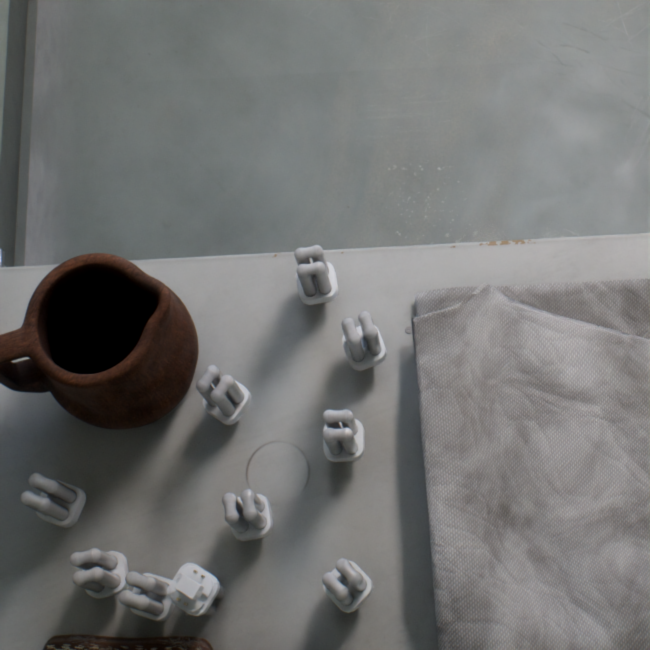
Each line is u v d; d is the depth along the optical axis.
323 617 1.266
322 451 1.316
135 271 1.190
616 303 1.351
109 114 2.403
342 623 1.264
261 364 1.344
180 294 1.368
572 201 2.345
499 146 2.379
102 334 1.344
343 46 2.443
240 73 2.427
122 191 2.356
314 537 1.290
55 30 2.456
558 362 1.324
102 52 2.442
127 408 1.229
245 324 1.357
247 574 1.279
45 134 2.391
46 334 1.222
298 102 2.408
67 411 1.257
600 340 1.333
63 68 2.432
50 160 2.375
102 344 1.341
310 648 1.257
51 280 1.194
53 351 1.261
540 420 1.306
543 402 1.312
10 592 1.275
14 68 2.373
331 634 1.261
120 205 2.348
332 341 1.351
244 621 1.265
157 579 1.196
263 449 1.317
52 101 2.411
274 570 1.280
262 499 1.265
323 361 1.345
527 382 1.318
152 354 1.185
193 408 1.330
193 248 2.322
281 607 1.269
